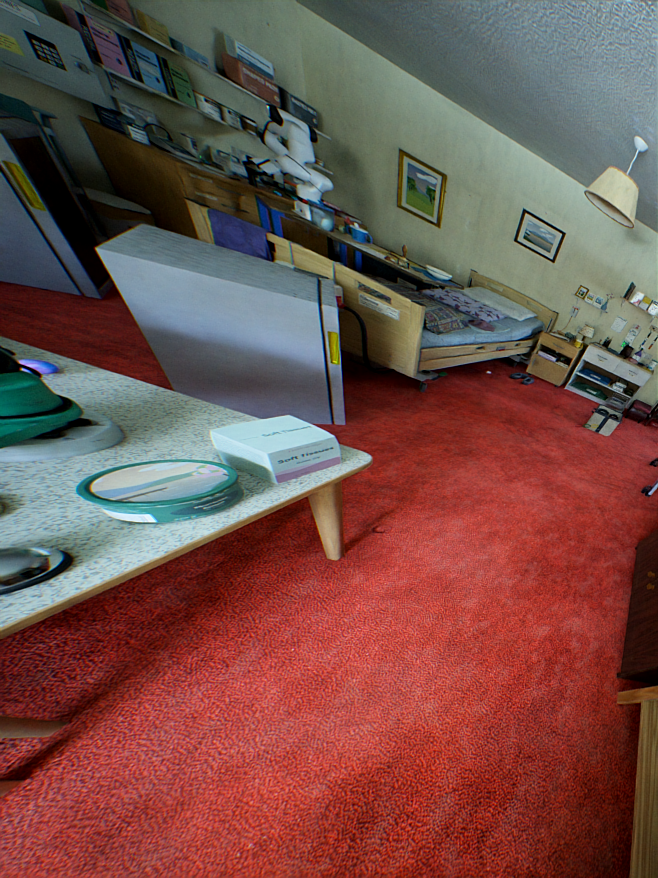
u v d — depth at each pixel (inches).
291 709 27.66
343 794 25.23
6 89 56.52
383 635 35.11
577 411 123.30
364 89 87.20
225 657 28.43
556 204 102.64
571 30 39.16
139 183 70.76
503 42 48.93
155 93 69.09
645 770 30.97
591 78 46.10
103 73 62.94
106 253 30.11
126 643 26.56
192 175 70.53
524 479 70.95
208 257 38.15
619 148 62.41
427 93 86.95
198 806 22.09
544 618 45.46
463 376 102.07
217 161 80.61
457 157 96.03
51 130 55.00
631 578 60.26
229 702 26.45
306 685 29.27
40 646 24.55
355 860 23.09
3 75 55.64
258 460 20.34
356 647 33.19
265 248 51.16
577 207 102.84
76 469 17.48
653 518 82.31
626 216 61.07
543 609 46.56
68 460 17.65
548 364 127.32
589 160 76.47
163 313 35.30
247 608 31.84
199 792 22.53
